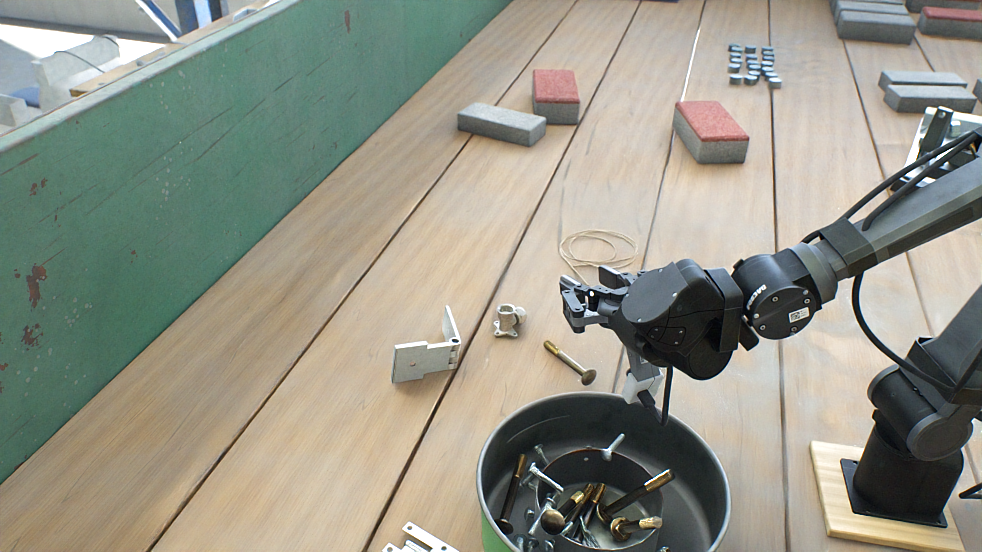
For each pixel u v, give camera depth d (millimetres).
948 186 647
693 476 847
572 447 922
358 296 1182
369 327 1118
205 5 4224
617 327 758
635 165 1586
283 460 904
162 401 982
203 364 1043
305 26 1352
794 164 1604
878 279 1249
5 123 2576
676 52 2213
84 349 964
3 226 820
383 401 990
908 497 825
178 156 1077
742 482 890
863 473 845
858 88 1993
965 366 739
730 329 668
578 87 1961
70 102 915
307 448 920
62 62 2933
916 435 757
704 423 968
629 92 1938
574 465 858
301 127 1397
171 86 1039
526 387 1017
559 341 1099
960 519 853
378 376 1029
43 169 858
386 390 1007
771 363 1067
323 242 1311
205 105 1116
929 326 1154
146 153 1013
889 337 1122
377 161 1579
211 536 815
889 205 660
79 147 902
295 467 895
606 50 2218
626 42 2284
